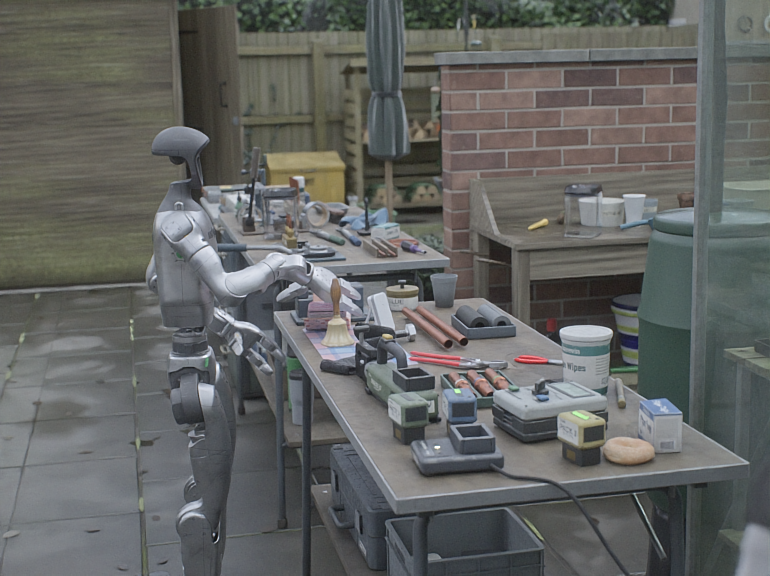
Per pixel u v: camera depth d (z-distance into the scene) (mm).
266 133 12027
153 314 7274
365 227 4294
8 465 4533
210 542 2928
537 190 4544
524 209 4547
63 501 4137
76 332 6826
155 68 8104
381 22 6574
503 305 4666
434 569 2498
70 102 8025
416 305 3253
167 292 2862
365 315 3140
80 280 8249
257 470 4413
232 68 8370
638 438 2109
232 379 5633
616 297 4597
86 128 8078
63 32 7936
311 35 11950
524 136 4560
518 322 3072
